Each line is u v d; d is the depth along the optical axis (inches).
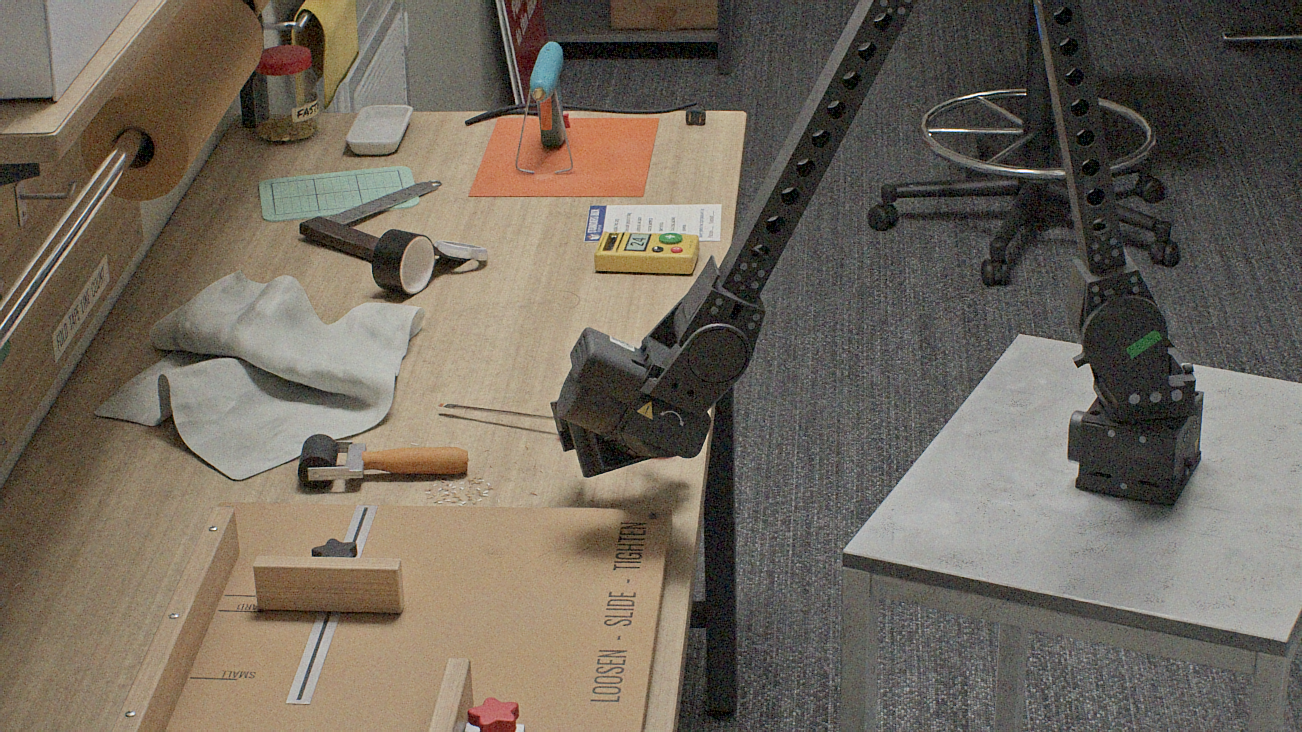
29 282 72.84
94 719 75.72
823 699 137.66
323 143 120.46
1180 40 238.82
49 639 79.97
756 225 80.43
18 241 89.57
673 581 82.76
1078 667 139.77
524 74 213.10
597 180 114.92
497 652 77.69
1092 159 82.05
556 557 82.91
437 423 93.42
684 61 234.79
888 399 170.50
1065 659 140.57
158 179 85.04
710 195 113.12
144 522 86.97
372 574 79.14
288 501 88.19
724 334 80.80
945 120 219.20
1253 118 219.05
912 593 81.91
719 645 133.76
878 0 77.59
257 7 98.64
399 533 84.55
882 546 82.52
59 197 89.31
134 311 103.25
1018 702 103.15
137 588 82.88
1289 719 134.17
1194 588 79.51
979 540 82.71
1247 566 80.64
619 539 83.88
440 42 187.48
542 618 79.46
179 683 75.54
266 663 77.27
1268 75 229.52
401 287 103.02
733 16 239.12
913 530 83.42
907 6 77.79
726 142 119.14
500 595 80.78
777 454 163.71
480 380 96.61
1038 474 86.71
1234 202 201.28
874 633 83.89
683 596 81.89
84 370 98.23
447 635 78.63
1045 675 139.15
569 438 86.94
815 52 236.46
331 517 85.63
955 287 186.95
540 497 88.12
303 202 113.34
